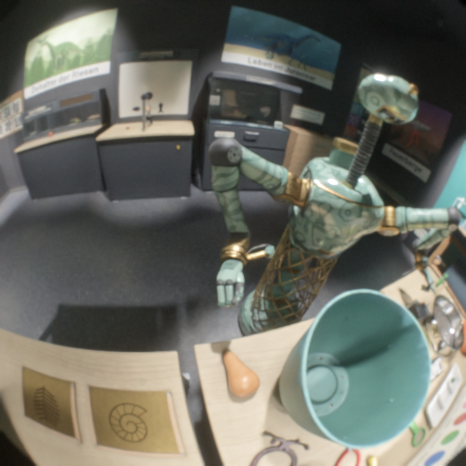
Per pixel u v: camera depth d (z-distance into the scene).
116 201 1.946
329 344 0.407
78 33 0.858
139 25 1.157
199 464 0.183
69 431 0.126
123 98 1.725
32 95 1.069
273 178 0.457
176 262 1.471
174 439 0.228
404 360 0.240
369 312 0.335
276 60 1.871
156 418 0.263
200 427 0.609
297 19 1.447
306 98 2.320
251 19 1.415
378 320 0.326
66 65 1.095
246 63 1.848
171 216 1.898
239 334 1.104
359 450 0.166
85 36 0.946
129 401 0.278
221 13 1.304
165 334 1.016
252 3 1.240
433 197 1.960
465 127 1.105
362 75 2.100
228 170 0.378
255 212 2.170
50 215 1.561
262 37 1.619
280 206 2.356
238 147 0.368
